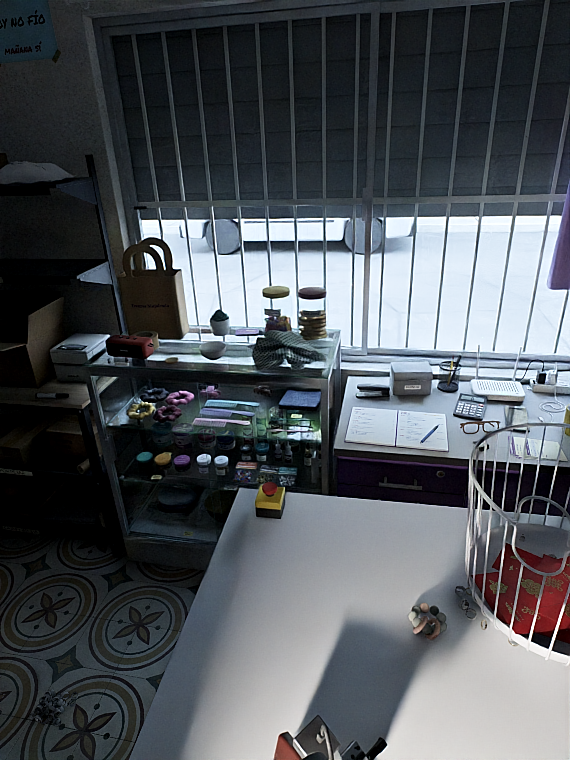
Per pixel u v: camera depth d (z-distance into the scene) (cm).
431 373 191.2
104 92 192.2
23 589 218.1
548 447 160.6
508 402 187.4
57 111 193.4
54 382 214.9
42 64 187.0
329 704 91.4
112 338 188.0
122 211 209.9
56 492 256.2
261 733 87.6
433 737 85.8
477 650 99.4
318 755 52.5
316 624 106.2
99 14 176.9
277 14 170.6
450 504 169.0
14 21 182.3
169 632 196.3
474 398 187.4
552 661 96.8
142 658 187.1
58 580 221.7
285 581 116.5
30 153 202.9
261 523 133.9
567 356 203.7
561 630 98.6
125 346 185.2
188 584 216.6
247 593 114.0
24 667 186.0
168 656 187.4
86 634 197.1
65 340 216.7
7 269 204.0
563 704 89.7
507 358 209.0
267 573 118.8
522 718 87.9
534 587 105.9
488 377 202.2
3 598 214.3
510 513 133.1
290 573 118.5
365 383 195.5
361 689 93.6
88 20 180.5
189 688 95.2
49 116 194.9
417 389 194.5
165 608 206.3
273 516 134.9
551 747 83.7
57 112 193.6
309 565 120.4
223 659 100.1
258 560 122.5
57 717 168.5
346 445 167.1
